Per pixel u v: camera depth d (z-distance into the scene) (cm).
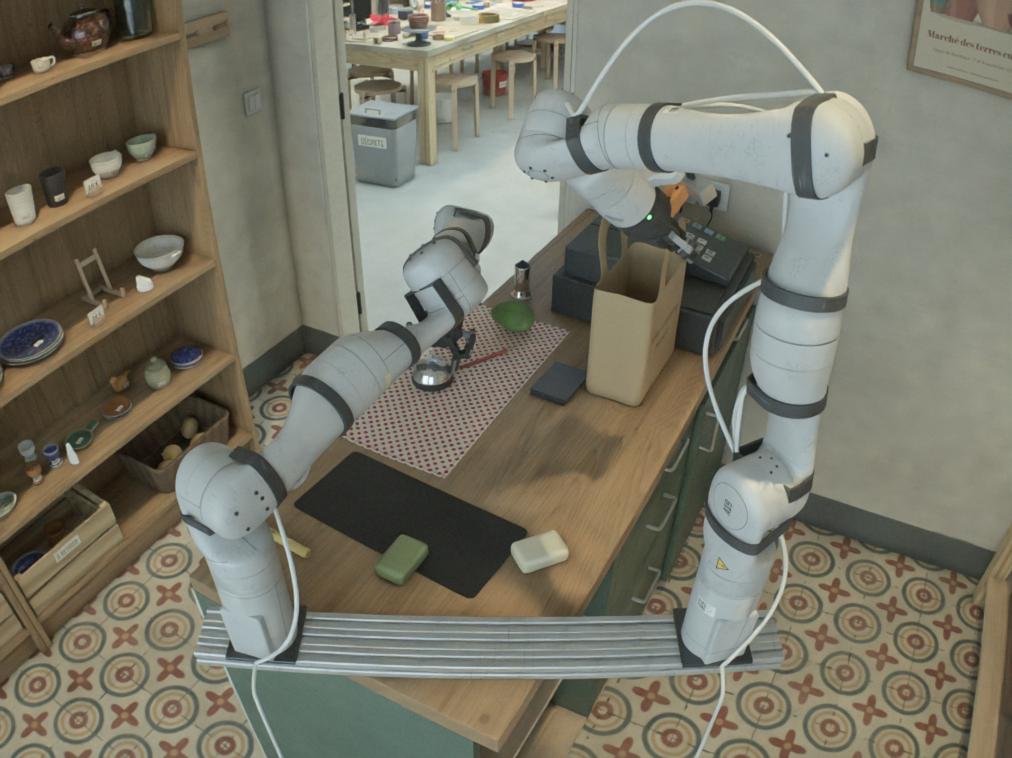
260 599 98.3
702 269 177.5
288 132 276.2
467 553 126.2
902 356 208.6
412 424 152.6
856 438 229.5
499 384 163.1
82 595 220.6
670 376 165.9
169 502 244.4
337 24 260.1
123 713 193.0
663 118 76.0
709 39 190.8
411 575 122.6
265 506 90.5
